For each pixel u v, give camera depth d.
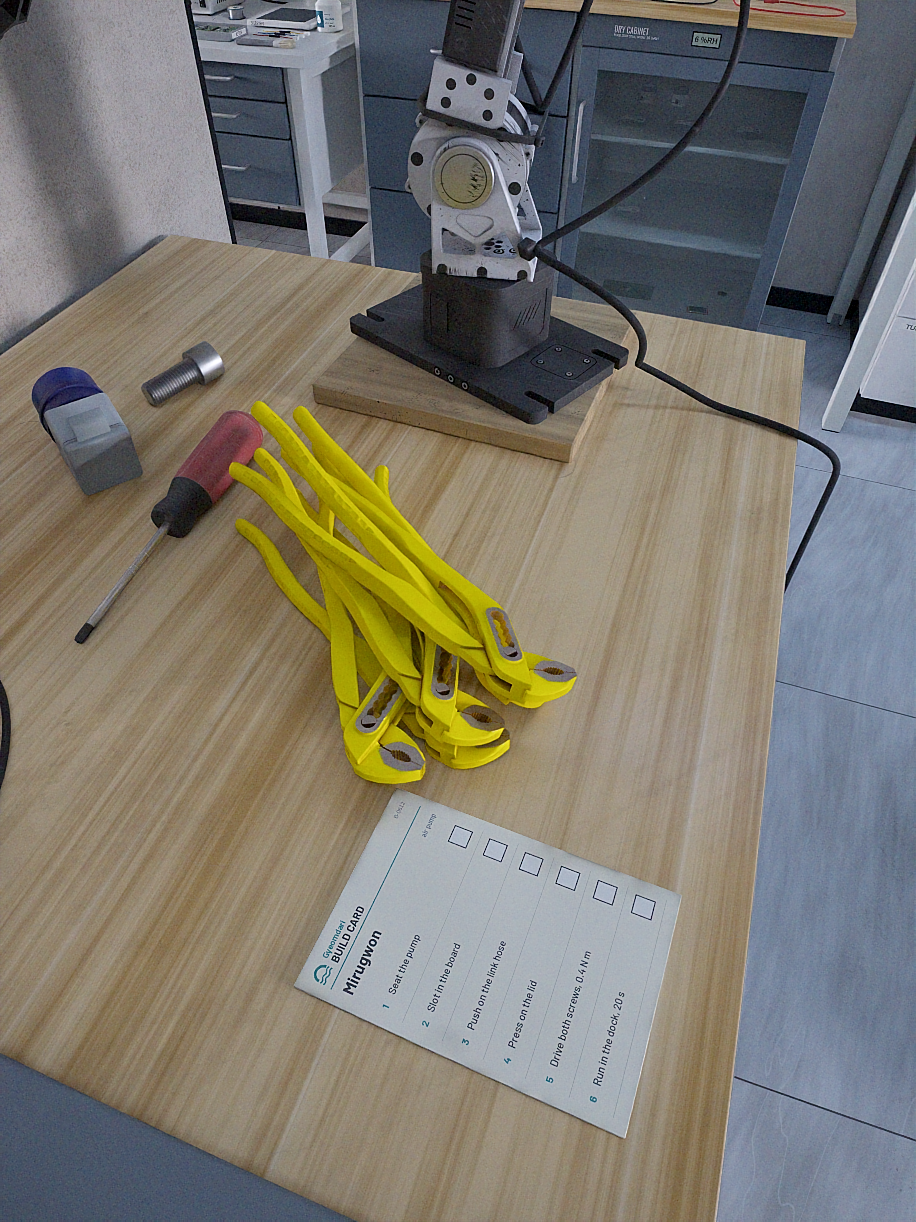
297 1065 0.313
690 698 0.436
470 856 0.372
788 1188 1.001
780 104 2.184
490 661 0.385
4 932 0.347
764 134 1.988
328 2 2.006
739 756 0.411
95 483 0.547
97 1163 0.276
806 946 1.212
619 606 0.482
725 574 0.501
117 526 0.529
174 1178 0.274
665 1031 0.322
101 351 0.682
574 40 0.513
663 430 0.606
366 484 0.484
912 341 1.952
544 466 0.574
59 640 0.461
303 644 0.460
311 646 0.459
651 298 2.411
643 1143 0.295
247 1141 0.295
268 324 0.713
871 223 2.282
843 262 2.448
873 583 1.743
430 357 0.622
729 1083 0.309
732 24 1.677
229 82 2.021
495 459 0.580
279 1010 0.327
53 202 0.707
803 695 1.536
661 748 0.414
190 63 0.826
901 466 2.029
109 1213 0.266
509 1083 0.308
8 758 0.407
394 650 0.407
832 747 1.456
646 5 1.705
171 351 0.682
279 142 2.095
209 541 0.519
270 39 2.011
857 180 2.274
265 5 2.303
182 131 0.843
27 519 0.533
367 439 0.595
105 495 0.550
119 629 0.467
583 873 0.366
